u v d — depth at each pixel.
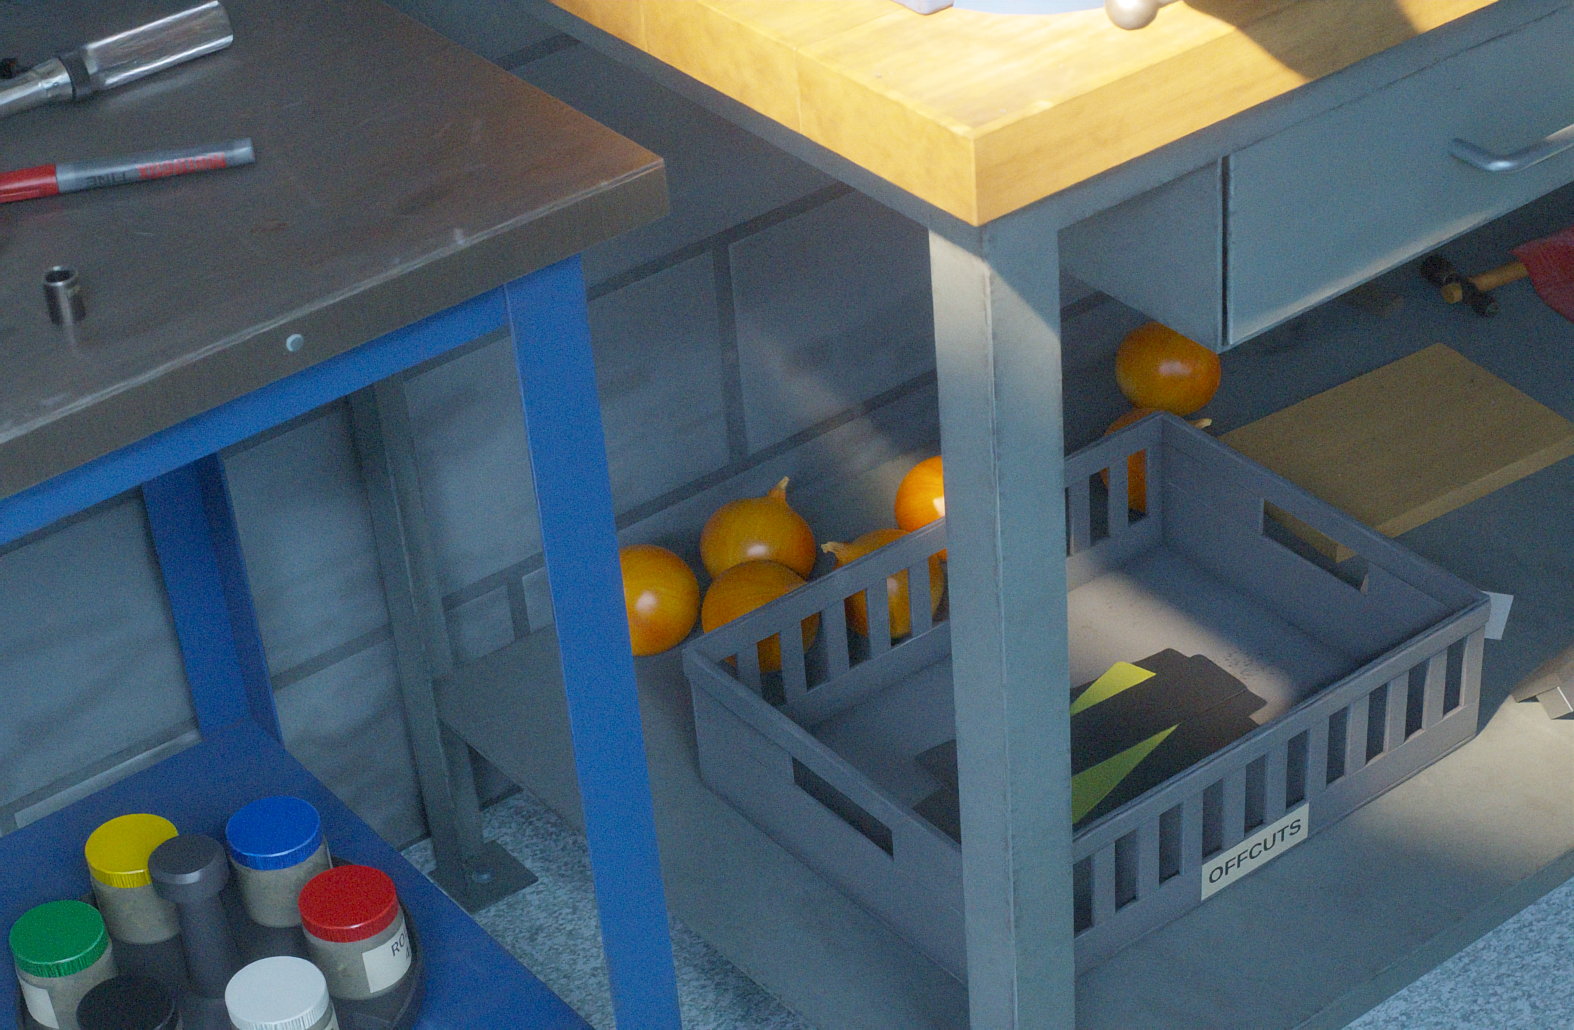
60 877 1.980
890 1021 1.880
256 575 2.107
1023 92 1.321
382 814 2.280
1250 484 2.128
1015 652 1.514
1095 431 2.378
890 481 2.343
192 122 1.464
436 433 2.146
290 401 1.378
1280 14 1.372
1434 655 1.972
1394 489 2.258
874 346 2.365
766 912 1.967
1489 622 2.149
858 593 2.142
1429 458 2.286
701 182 2.184
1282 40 1.380
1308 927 1.918
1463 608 1.974
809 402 2.351
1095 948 1.892
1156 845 1.880
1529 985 2.108
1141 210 1.526
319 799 2.027
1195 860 1.914
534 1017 1.848
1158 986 1.886
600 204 1.388
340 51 1.513
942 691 2.126
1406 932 1.907
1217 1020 1.858
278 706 2.172
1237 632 2.154
